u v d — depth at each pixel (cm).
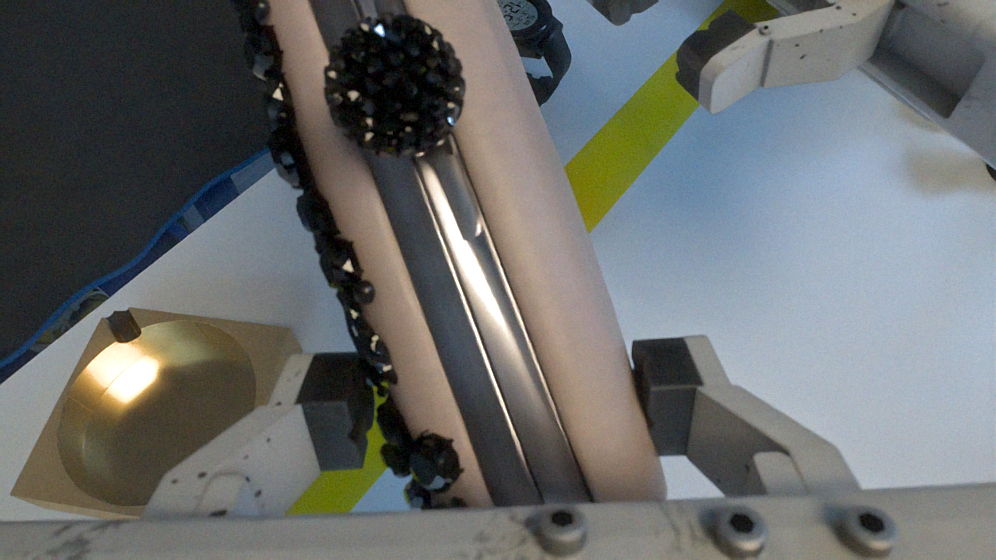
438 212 11.1
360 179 11.3
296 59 11.6
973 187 38.1
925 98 16.2
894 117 41.3
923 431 29.5
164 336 30.1
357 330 11.5
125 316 29.9
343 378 11.8
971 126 15.2
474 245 11.0
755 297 33.5
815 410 30.0
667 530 7.6
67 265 31.0
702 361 11.6
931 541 7.2
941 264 34.9
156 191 33.4
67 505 24.7
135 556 7.6
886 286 34.0
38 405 29.4
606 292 13.1
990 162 15.4
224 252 34.4
